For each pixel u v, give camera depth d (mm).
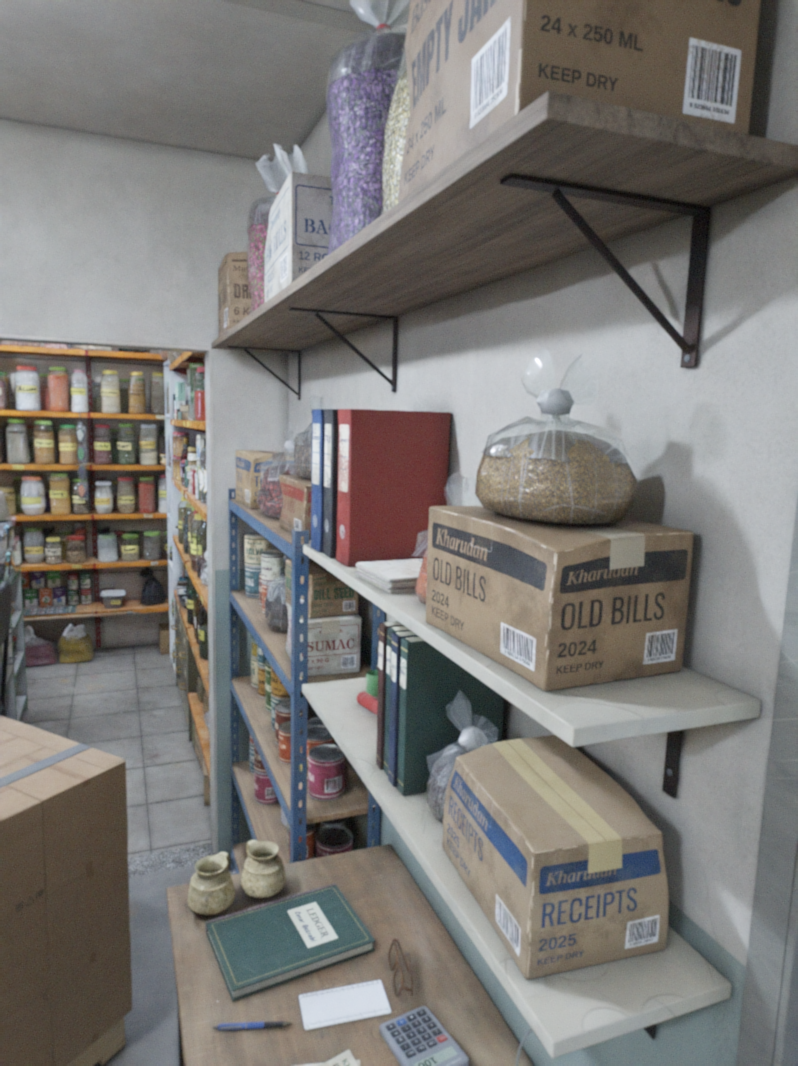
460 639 958
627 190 780
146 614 5888
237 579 2853
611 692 793
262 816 2562
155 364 5630
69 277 2542
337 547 1486
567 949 835
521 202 831
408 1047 1256
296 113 2288
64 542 5472
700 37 699
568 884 821
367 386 1973
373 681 1667
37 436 5153
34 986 1846
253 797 2689
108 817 1995
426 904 1658
